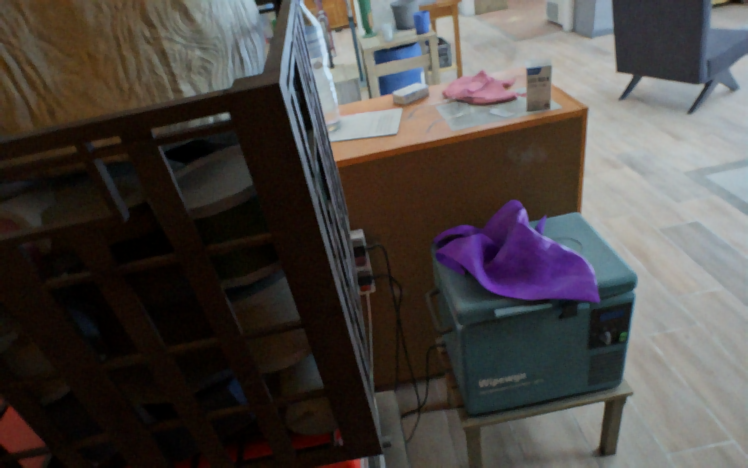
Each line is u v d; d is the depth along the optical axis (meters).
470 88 1.494
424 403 1.647
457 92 1.475
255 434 0.433
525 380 1.256
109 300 0.295
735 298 1.889
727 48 3.067
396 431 0.912
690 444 1.463
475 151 1.318
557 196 1.422
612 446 1.453
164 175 0.256
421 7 4.008
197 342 0.323
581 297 1.082
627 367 1.721
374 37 3.828
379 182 1.338
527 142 1.320
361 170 1.313
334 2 7.365
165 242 0.366
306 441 0.431
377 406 0.965
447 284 1.200
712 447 1.445
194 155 0.400
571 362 1.237
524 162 1.351
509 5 6.942
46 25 0.286
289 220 0.276
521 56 4.890
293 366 0.404
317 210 0.287
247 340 0.352
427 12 3.554
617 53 3.391
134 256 0.361
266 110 0.242
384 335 1.645
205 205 0.282
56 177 0.329
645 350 1.766
